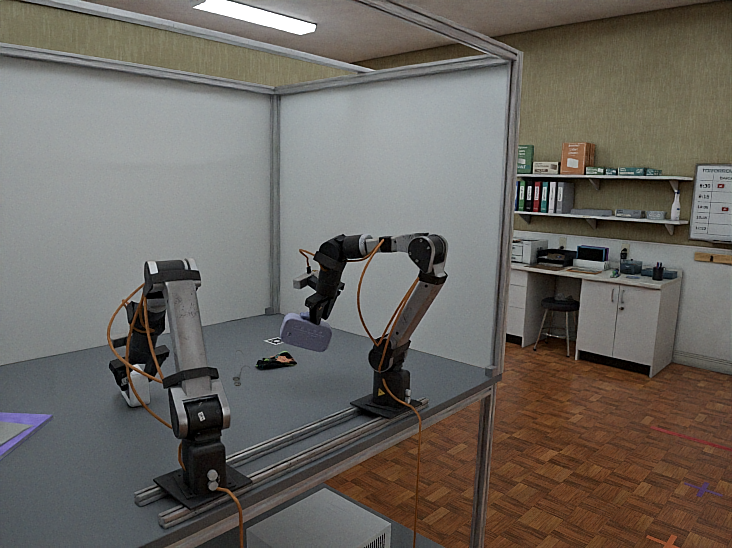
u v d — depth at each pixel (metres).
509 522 2.403
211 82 1.994
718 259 4.378
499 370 1.658
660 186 4.660
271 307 2.364
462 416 3.535
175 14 5.059
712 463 2.926
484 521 1.748
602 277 4.469
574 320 4.998
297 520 1.849
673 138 4.545
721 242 4.304
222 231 2.148
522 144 5.530
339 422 1.297
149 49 2.581
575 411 3.636
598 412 3.622
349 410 1.326
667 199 4.631
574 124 5.134
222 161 2.107
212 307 2.158
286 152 2.243
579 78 5.052
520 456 3.012
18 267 1.622
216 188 2.103
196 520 0.906
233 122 2.120
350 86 1.971
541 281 5.188
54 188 1.671
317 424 1.244
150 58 2.590
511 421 3.469
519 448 3.106
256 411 1.355
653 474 2.816
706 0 4.200
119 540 0.843
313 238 2.186
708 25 4.260
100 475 1.032
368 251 1.313
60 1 1.153
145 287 1.038
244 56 2.956
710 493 2.626
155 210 1.930
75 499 0.948
